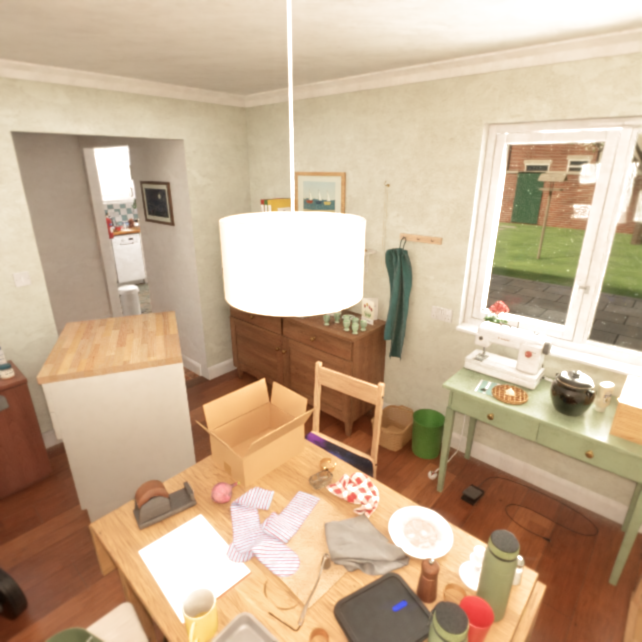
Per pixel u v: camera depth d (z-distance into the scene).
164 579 1.136
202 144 3.167
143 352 2.125
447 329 2.653
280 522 1.299
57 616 1.746
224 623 1.027
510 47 1.923
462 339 2.599
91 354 2.099
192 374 3.844
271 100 3.136
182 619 1.034
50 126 2.411
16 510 2.294
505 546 0.964
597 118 1.909
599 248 2.041
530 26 1.634
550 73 1.928
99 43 1.877
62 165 4.304
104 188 6.245
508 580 0.977
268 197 3.472
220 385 3.652
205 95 3.052
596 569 1.965
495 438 2.621
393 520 1.315
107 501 2.198
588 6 1.421
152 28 1.681
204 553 1.216
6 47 1.918
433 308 2.672
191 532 1.287
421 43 1.879
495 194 2.314
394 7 1.459
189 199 3.199
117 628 1.289
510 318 2.405
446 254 2.524
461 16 1.538
